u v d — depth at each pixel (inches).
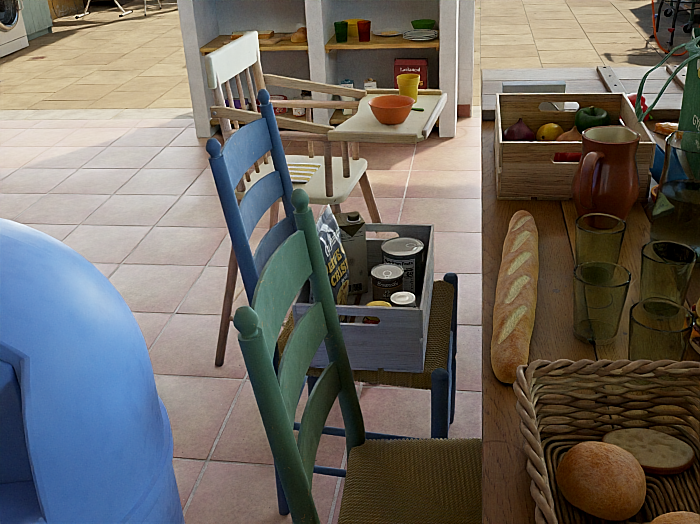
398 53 175.52
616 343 41.38
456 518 47.12
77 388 29.52
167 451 36.06
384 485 49.78
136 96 214.09
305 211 45.76
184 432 82.83
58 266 32.00
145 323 103.71
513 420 36.16
